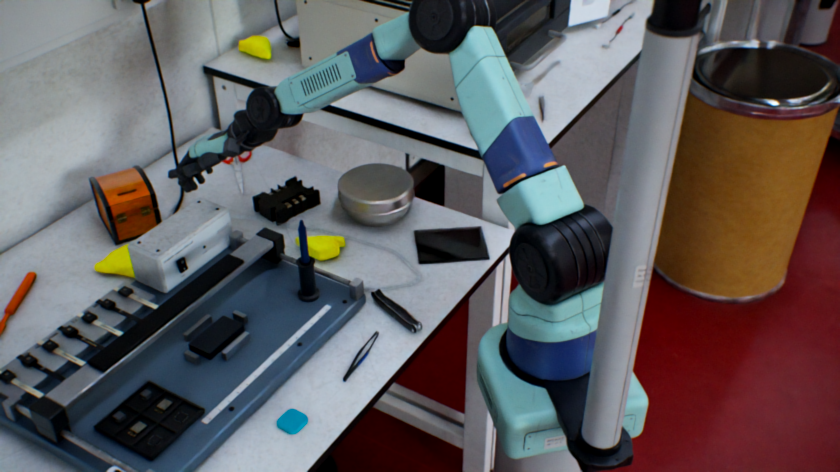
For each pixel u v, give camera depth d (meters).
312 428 1.317
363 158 2.511
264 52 1.946
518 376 1.343
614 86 2.322
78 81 1.682
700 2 0.845
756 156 2.395
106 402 1.321
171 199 1.796
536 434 1.293
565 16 1.973
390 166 1.763
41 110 1.633
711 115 2.403
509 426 1.285
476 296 1.816
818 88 2.387
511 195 1.254
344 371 1.410
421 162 2.820
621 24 2.117
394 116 1.763
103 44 1.705
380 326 1.495
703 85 2.423
